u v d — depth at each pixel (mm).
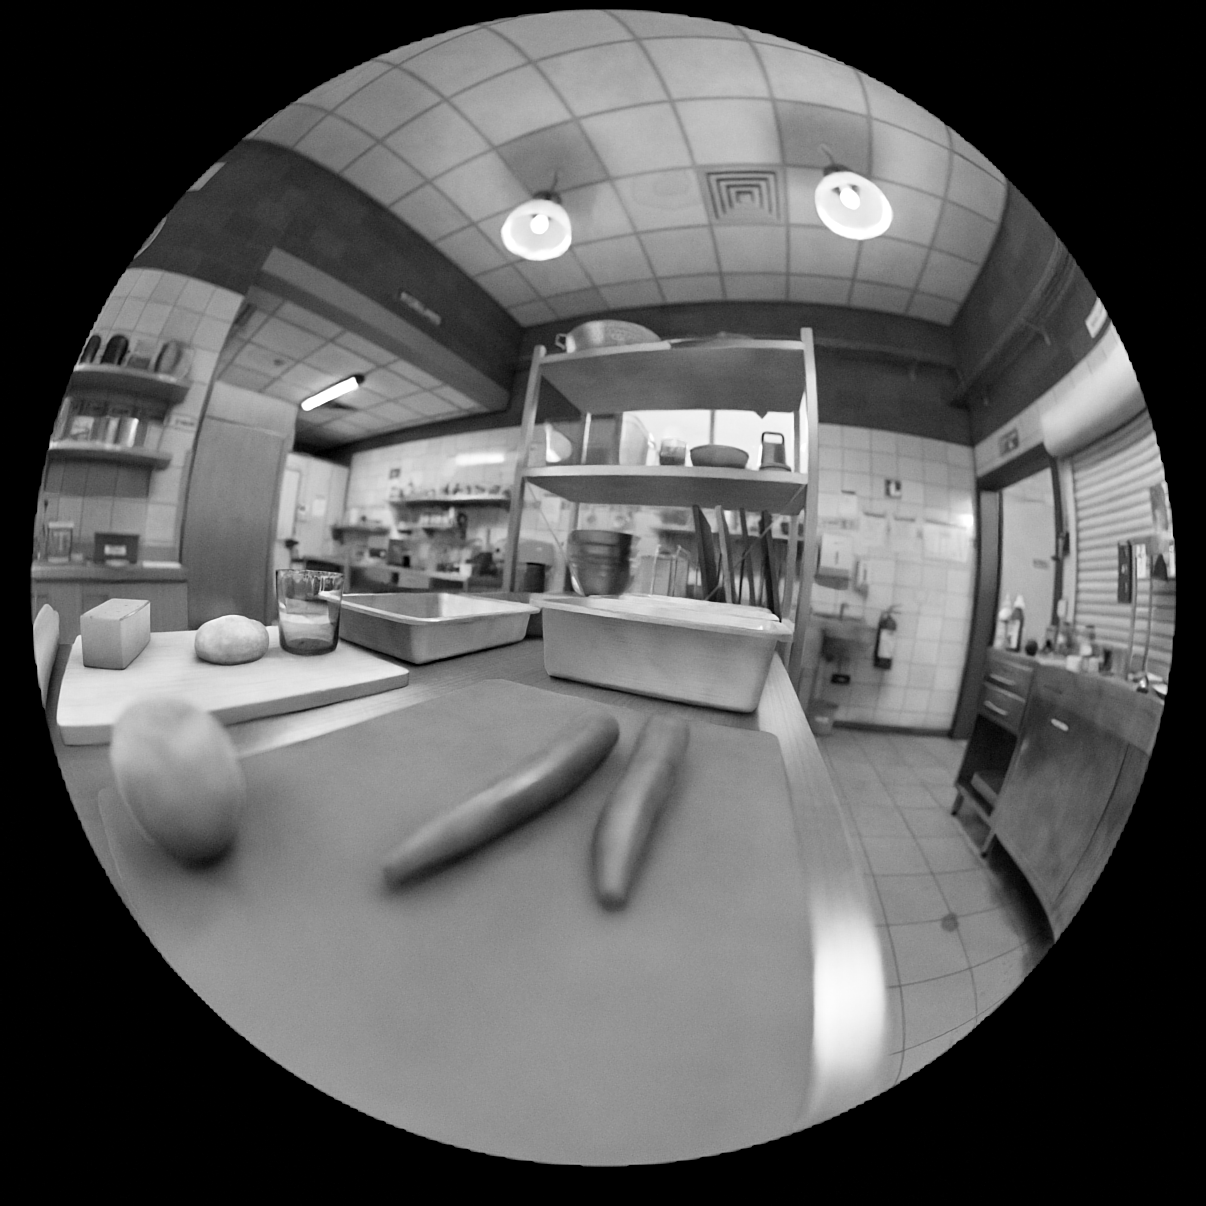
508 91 869
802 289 2560
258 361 2261
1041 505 1848
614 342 1144
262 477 1842
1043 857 445
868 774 1880
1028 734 836
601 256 2617
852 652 2480
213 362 1167
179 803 60
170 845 51
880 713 2577
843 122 702
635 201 1940
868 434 2608
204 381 1155
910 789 1624
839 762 2082
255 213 867
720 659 407
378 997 56
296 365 2512
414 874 109
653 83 820
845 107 547
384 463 4636
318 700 278
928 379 2352
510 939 96
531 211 1489
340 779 167
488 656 566
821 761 287
